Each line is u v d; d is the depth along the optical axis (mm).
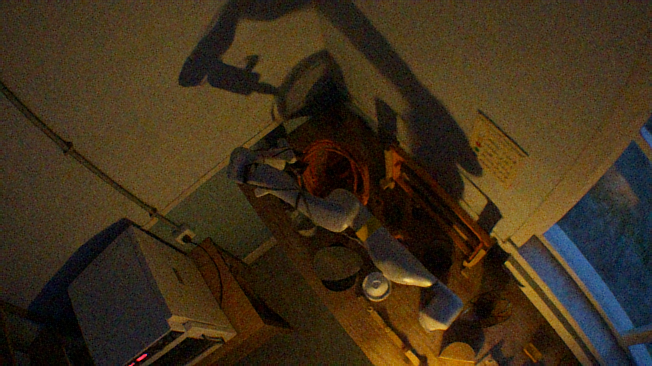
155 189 1344
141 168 1218
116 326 1132
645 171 2038
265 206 1525
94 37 747
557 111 581
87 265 1333
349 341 2051
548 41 489
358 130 1599
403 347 1181
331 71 1518
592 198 2087
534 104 633
